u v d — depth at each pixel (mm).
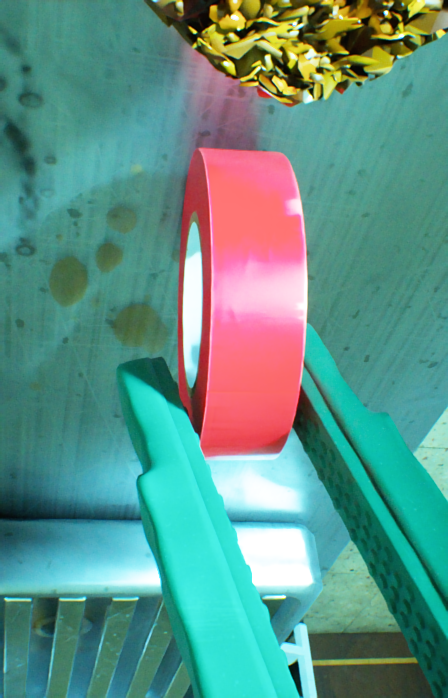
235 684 121
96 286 237
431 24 116
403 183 218
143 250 228
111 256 228
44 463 310
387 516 145
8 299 238
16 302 239
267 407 164
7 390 272
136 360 180
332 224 227
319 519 371
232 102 193
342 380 174
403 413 308
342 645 3148
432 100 198
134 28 176
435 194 222
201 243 172
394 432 161
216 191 162
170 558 138
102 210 215
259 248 157
